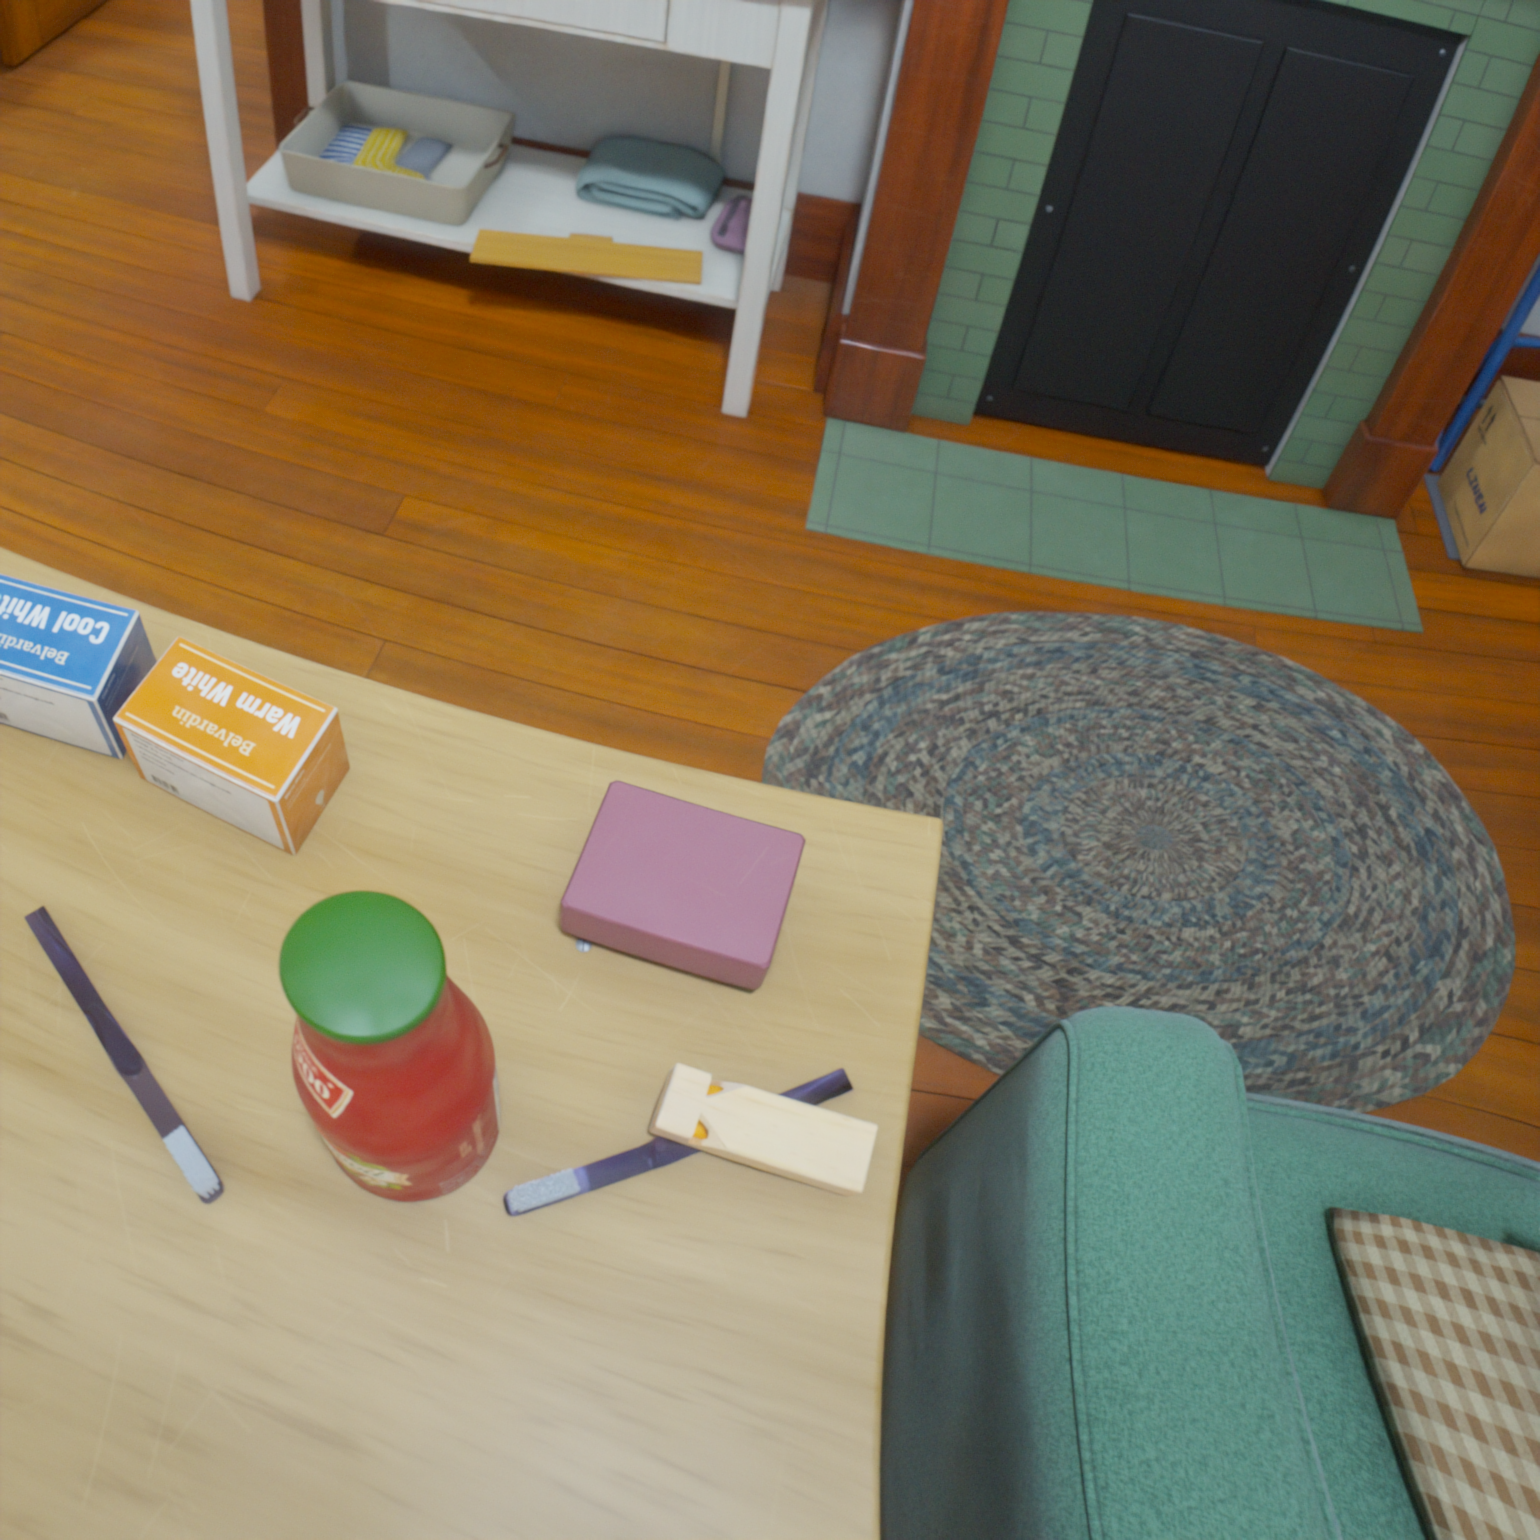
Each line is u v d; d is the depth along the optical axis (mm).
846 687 1495
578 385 1954
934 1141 829
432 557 1634
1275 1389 471
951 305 1820
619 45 2100
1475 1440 547
